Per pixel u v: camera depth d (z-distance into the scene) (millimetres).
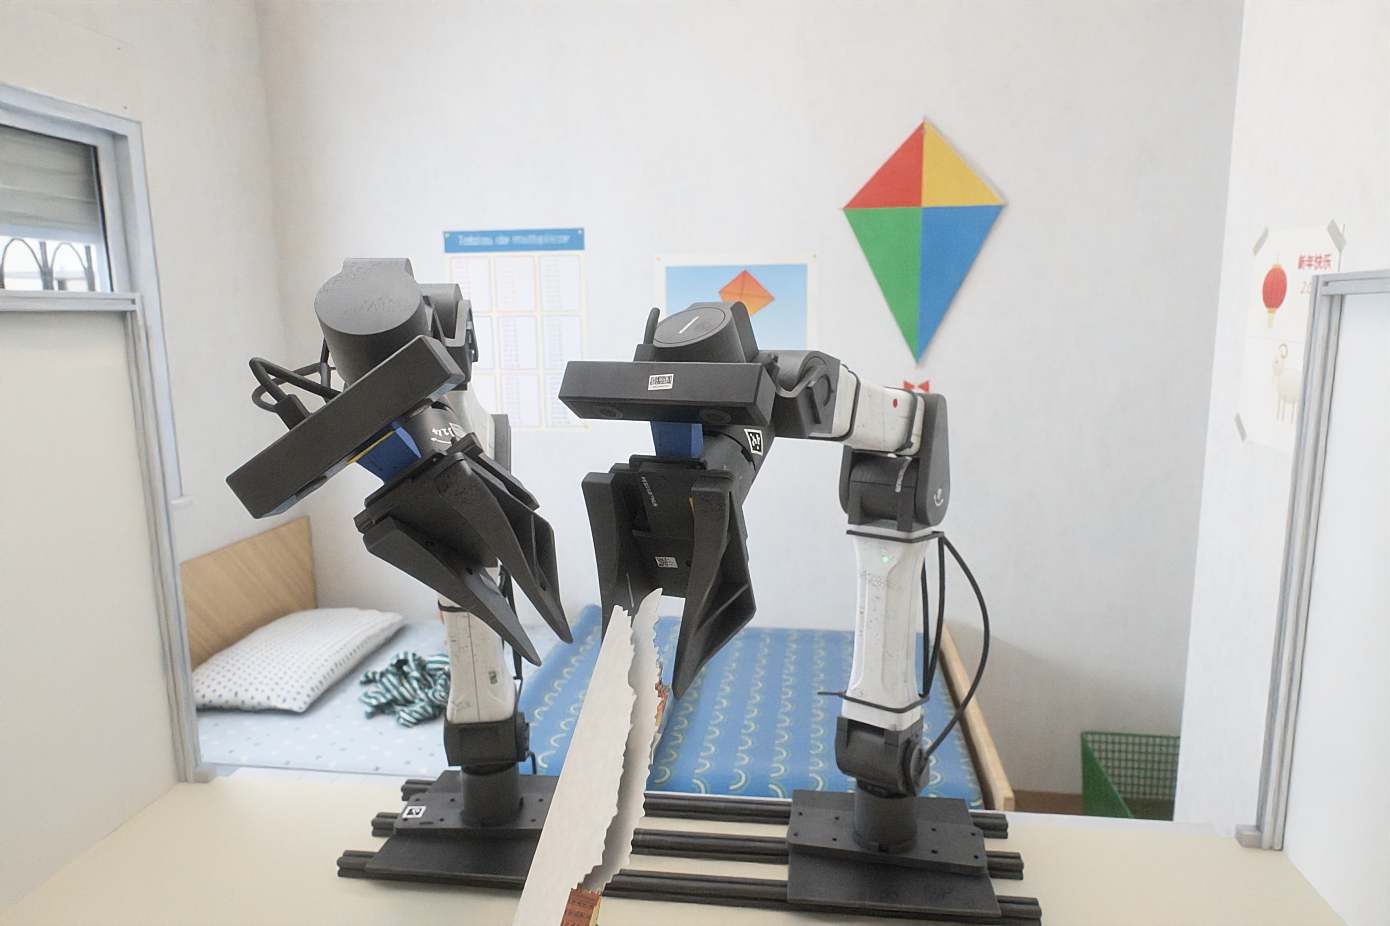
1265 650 1182
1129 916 847
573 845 423
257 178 2540
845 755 876
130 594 1029
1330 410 866
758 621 2626
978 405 2432
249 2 2495
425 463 479
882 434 769
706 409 491
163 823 1022
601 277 2518
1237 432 1267
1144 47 2227
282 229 2627
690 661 506
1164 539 2423
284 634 2340
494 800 942
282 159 2590
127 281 2126
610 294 2523
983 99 2300
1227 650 1293
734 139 2403
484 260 2555
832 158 2376
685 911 861
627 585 537
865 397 735
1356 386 825
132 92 2065
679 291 2492
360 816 1032
